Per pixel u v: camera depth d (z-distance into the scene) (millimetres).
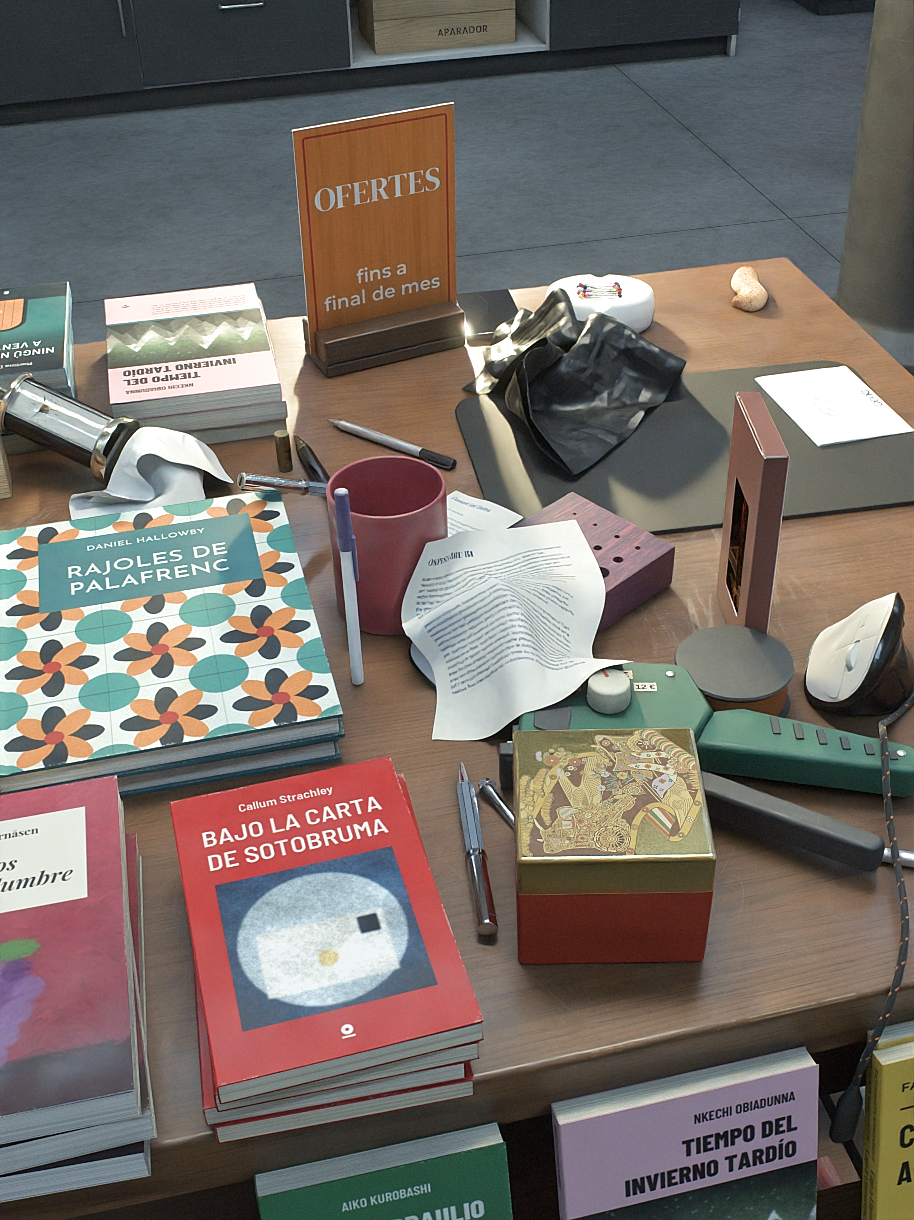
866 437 1188
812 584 1032
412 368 1320
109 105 4794
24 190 4236
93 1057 649
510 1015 736
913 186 1811
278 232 3910
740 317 1389
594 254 3732
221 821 775
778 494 880
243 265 3734
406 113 1225
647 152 4353
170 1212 771
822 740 850
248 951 703
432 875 815
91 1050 652
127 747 853
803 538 1080
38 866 746
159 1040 728
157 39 4655
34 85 4647
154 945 779
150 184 4243
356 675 947
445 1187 715
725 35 5088
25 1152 642
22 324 1242
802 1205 772
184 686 897
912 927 775
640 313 1350
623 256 3717
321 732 881
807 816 805
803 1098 745
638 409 1219
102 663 918
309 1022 667
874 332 1935
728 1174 752
